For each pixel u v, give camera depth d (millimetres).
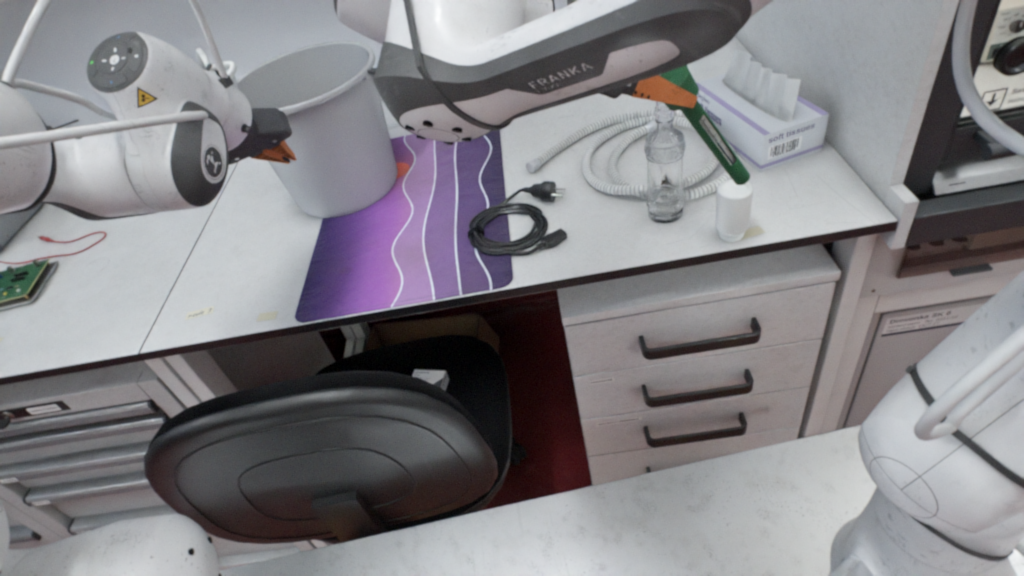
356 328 2012
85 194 641
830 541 719
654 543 758
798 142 996
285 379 1587
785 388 1174
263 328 985
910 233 888
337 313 971
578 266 939
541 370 1961
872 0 844
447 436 766
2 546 398
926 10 738
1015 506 390
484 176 1176
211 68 721
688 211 980
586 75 350
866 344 1179
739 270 1015
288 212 1233
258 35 1416
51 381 1157
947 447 394
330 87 1233
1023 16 1048
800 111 996
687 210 982
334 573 815
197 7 641
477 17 394
